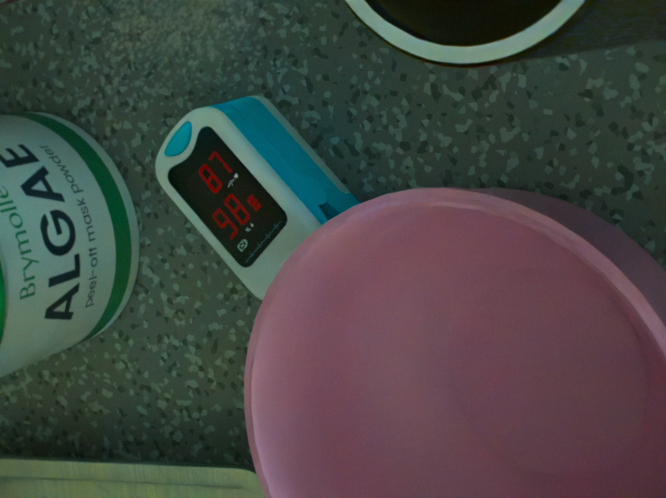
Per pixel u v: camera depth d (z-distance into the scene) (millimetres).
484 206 332
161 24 444
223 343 458
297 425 392
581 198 386
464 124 399
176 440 477
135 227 463
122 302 470
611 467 394
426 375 414
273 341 377
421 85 403
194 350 465
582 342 392
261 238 406
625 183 379
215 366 462
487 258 395
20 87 479
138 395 481
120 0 450
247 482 437
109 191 455
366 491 405
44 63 471
